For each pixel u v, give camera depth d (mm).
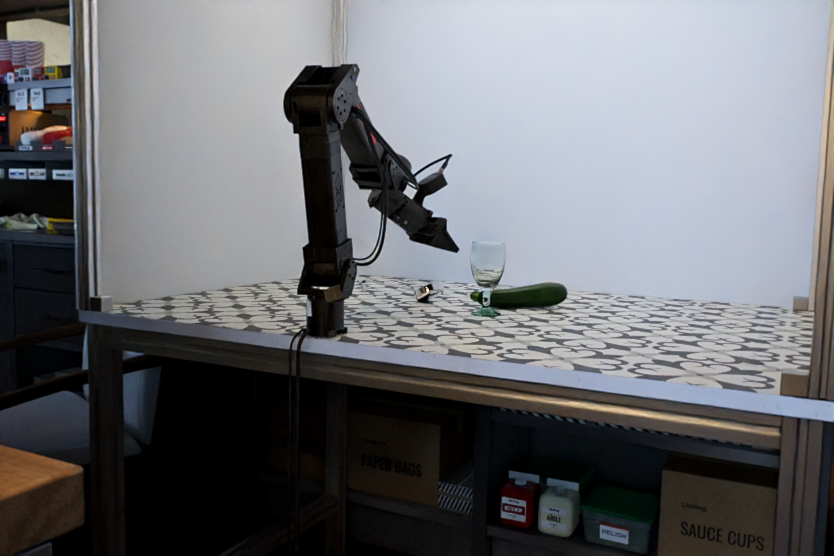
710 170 1764
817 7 1643
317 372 1232
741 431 954
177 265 1677
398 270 2148
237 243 1849
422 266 2114
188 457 2763
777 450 1840
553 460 2415
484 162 2009
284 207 2006
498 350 1156
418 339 1230
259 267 1930
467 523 2204
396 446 2333
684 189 1793
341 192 1227
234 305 1552
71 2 1398
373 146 1296
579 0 1866
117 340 1431
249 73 1847
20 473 472
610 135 1859
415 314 1489
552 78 1911
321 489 2436
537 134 1939
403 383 1163
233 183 1822
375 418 2357
